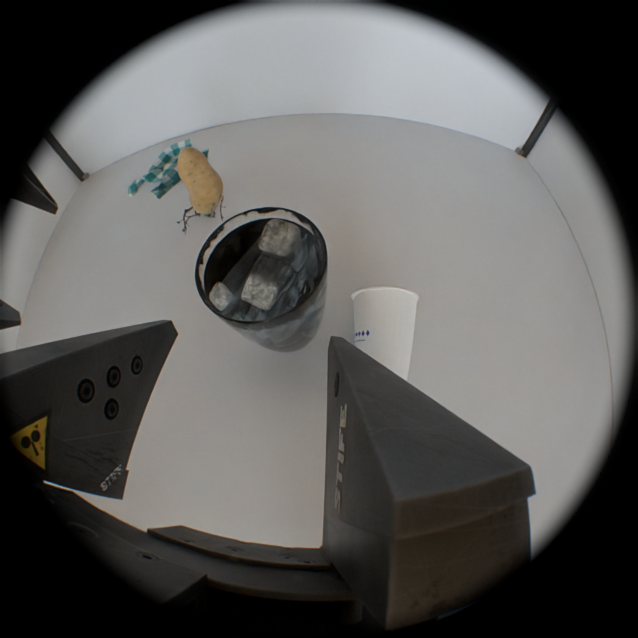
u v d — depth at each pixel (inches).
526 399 8.83
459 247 11.61
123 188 15.27
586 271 10.98
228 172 14.22
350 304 10.80
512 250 11.54
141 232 13.08
